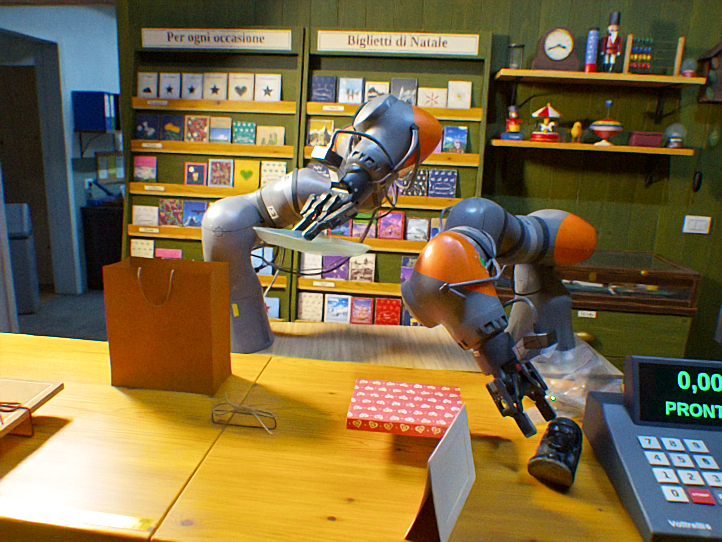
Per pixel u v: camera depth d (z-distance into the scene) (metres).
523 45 2.336
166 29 2.579
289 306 2.617
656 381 0.882
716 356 2.739
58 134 4.407
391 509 0.764
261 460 0.867
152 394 1.068
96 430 0.929
